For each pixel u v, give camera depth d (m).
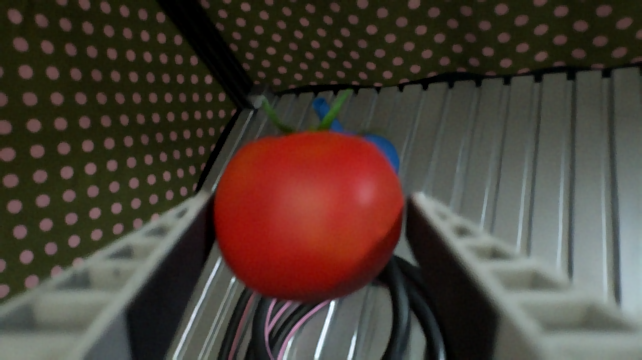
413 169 0.479
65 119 0.442
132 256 0.103
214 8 0.564
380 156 0.134
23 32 0.407
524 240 0.398
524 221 0.409
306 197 0.119
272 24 0.567
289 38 0.578
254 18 0.564
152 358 0.086
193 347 0.456
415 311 0.374
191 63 0.596
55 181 0.441
